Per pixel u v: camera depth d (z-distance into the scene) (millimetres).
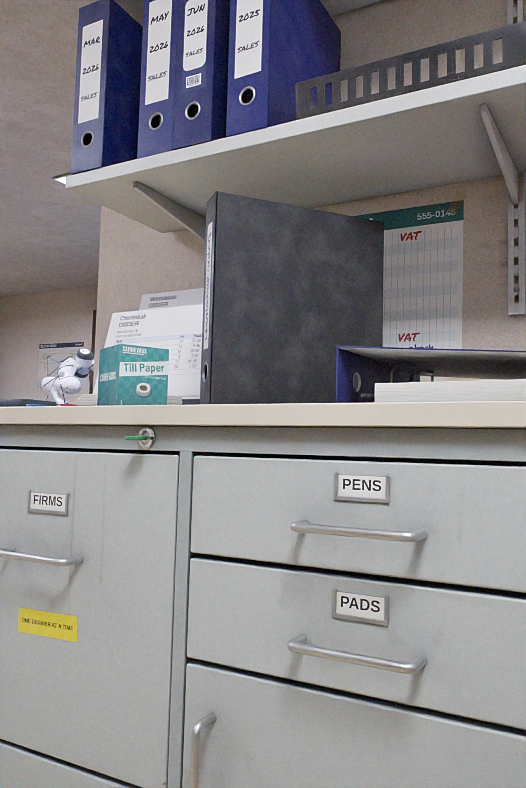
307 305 1015
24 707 899
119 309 1543
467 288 1157
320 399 1013
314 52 1187
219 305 959
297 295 1009
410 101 916
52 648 884
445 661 637
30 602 910
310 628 708
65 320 6530
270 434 751
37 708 888
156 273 1499
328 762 685
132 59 1272
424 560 655
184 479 803
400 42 1257
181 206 1303
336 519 703
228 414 766
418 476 665
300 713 705
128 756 809
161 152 1127
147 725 799
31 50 2582
